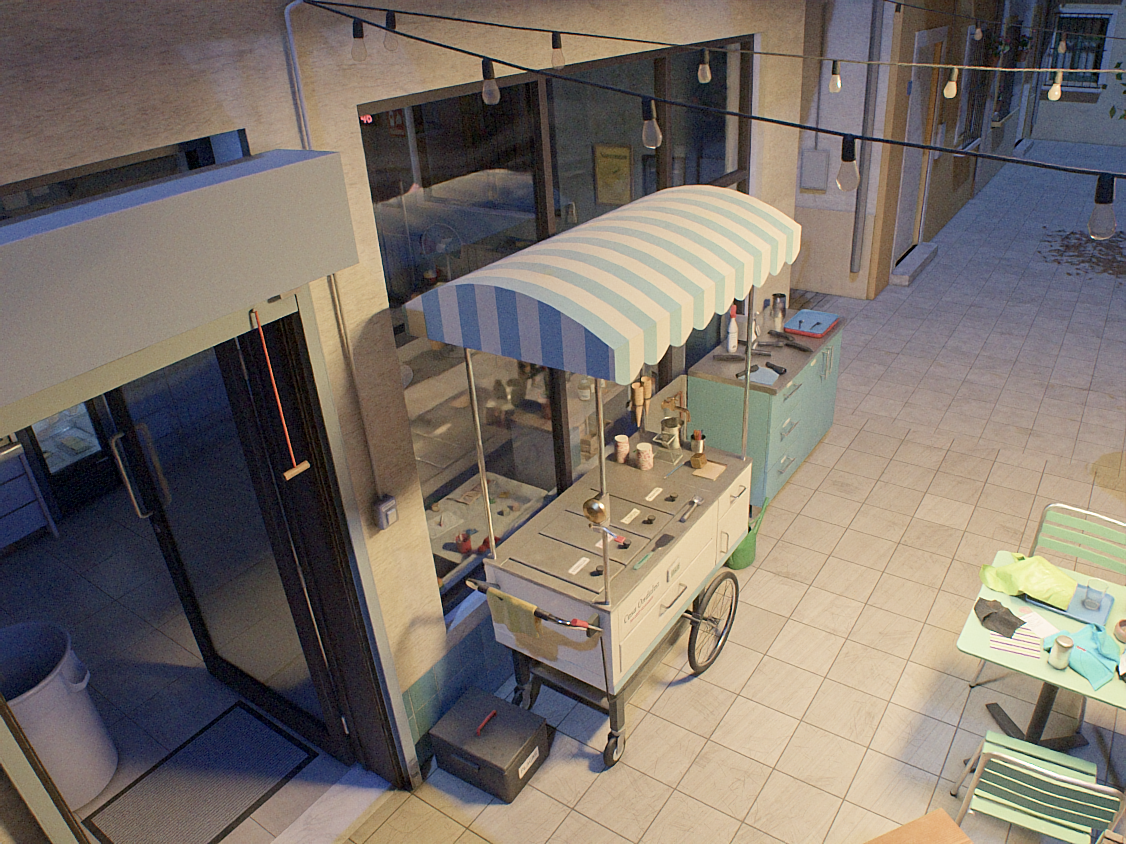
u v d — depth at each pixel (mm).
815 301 8143
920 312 7735
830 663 3894
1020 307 7718
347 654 3111
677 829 3174
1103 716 3468
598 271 2590
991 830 3046
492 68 1888
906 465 5387
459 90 2862
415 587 3205
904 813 3151
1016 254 9138
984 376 6468
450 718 3457
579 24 3192
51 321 1595
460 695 3638
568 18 3127
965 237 9798
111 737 3732
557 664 3308
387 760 3349
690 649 3662
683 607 3558
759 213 3252
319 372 2478
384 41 2269
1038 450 5442
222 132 2087
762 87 4769
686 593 3537
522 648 3402
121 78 1838
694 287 2680
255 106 2146
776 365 4670
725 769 3408
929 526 4787
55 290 1586
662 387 4837
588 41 3266
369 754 3432
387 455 2900
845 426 5896
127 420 3305
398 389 2867
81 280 1625
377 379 2772
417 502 3095
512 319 2476
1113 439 5500
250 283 1962
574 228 3106
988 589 3180
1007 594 3145
